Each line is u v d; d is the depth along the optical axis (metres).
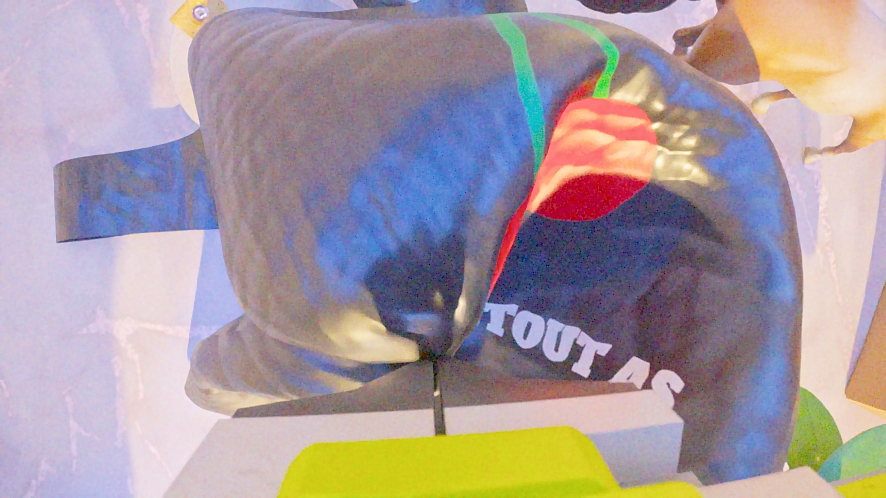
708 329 0.150
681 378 0.148
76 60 0.230
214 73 0.152
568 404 0.079
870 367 0.288
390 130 0.115
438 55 0.116
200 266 0.244
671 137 0.142
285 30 0.148
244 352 0.152
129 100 0.235
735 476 0.126
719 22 0.167
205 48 0.168
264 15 0.175
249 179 0.128
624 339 0.170
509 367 0.198
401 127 0.114
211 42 0.166
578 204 0.168
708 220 0.152
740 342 0.141
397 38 0.123
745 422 0.131
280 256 0.122
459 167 0.113
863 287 0.300
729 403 0.135
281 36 0.144
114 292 0.238
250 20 0.168
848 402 0.302
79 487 0.239
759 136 0.141
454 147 0.113
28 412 0.233
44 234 0.231
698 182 0.151
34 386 0.233
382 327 0.125
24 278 0.231
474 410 0.079
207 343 0.174
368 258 0.119
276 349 0.143
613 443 0.071
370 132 0.116
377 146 0.115
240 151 0.133
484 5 0.243
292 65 0.133
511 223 0.122
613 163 0.155
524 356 0.195
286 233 0.121
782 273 0.140
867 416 0.306
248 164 0.129
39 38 0.226
